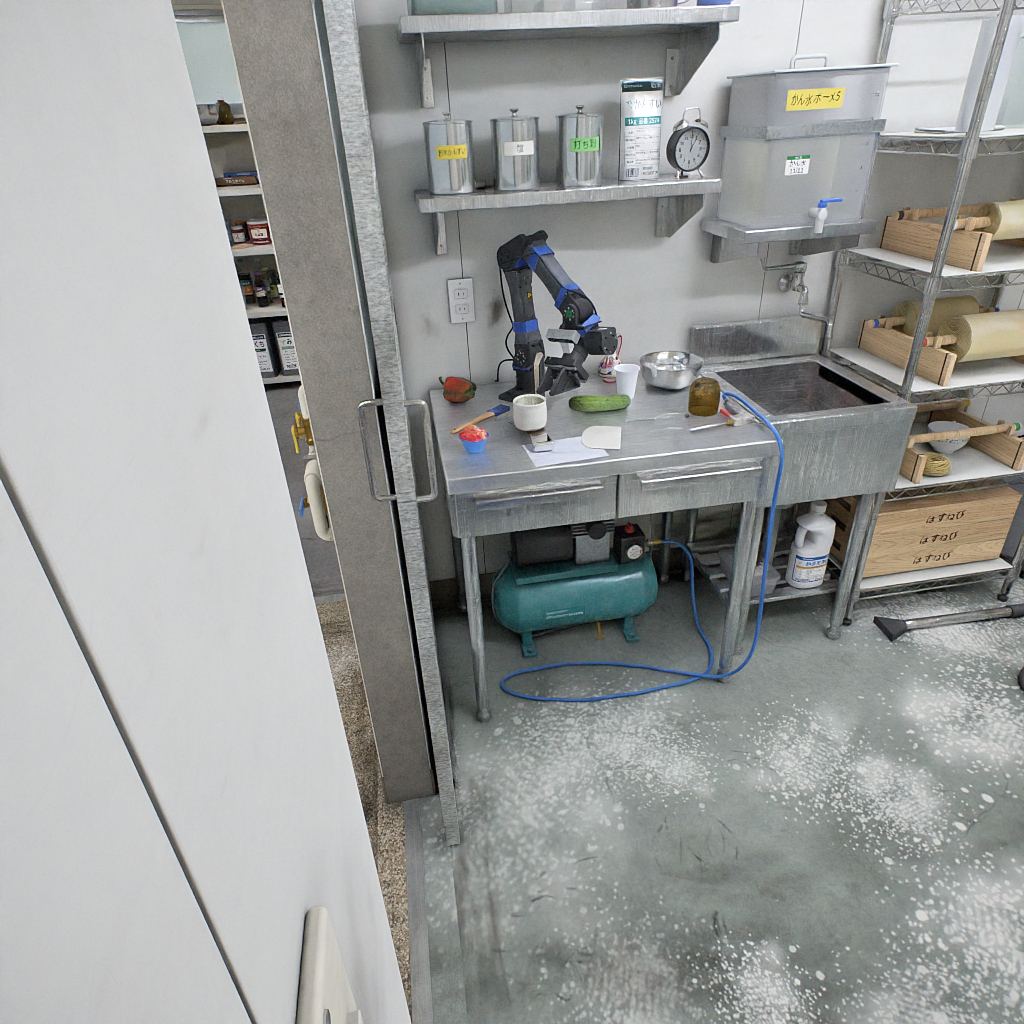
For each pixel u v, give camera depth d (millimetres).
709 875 1555
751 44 1774
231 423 230
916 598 2373
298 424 1524
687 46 1693
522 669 2149
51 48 135
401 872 1591
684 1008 1332
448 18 1436
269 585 255
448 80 1696
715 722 1934
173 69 217
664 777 1783
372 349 1379
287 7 943
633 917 1482
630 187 1658
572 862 1594
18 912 93
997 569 2262
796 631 2250
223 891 169
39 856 99
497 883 1558
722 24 1575
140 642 139
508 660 2187
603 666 2146
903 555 2220
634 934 1452
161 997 131
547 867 1586
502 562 2422
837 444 1808
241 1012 172
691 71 1687
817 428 1768
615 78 1757
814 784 1748
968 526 2208
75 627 117
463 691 2078
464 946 1445
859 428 1795
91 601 122
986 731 1873
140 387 156
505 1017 1331
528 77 1722
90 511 126
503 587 2117
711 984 1366
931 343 1904
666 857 1595
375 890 440
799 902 1496
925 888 1513
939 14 1820
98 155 150
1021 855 1571
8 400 105
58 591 113
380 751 1656
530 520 1645
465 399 1928
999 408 2473
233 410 235
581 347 1749
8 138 115
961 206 1954
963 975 1365
